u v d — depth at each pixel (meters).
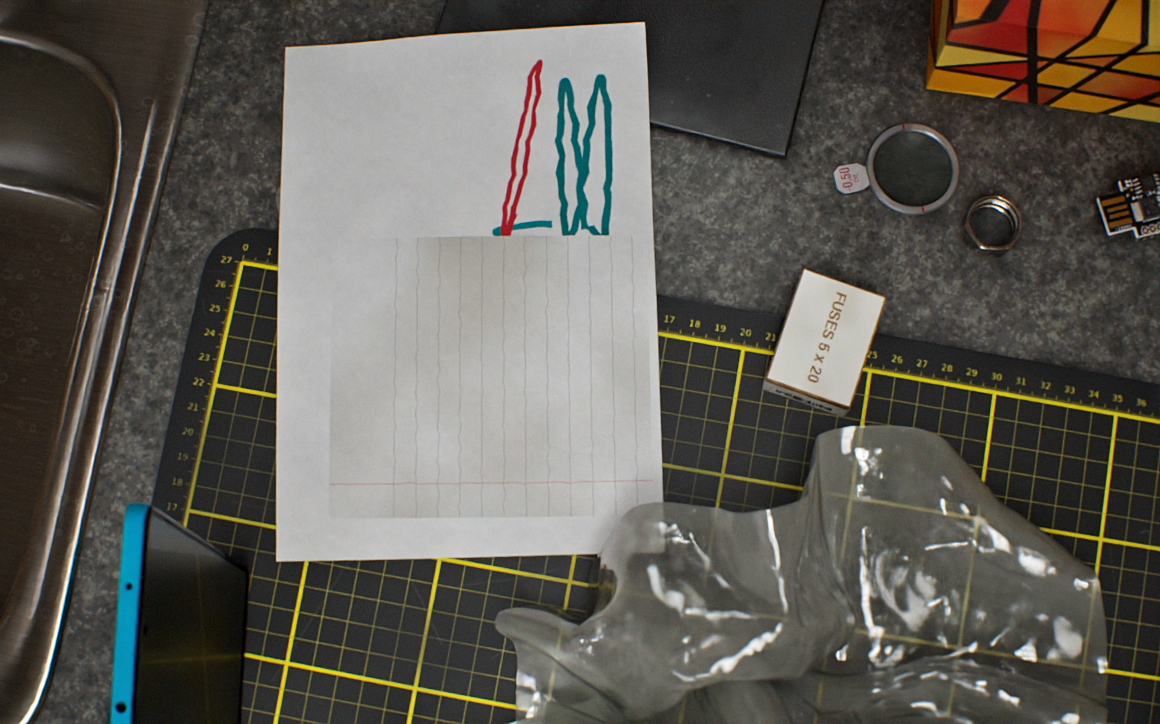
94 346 0.724
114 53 0.751
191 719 0.607
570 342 0.720
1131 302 0.727
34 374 0.878
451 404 0.715
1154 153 0.741
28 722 0.691
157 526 0.556
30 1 0.757
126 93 0.747
